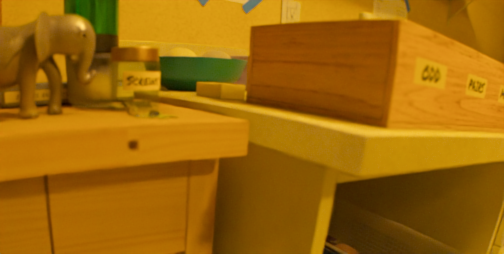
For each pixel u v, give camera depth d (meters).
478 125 0.386
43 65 0.363
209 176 0.408
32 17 0.663
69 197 0.349
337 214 1.005
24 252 0.349
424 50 0.284
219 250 0.503
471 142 0.352
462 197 0.681
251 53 0.428
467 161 0.362
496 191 0.610
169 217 0.405
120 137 0.307
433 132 0.311
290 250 0.379
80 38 0.341
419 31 0.272
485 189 0.631
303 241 0.359
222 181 0.471
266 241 0.412
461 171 0.674
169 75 0.625
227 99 0.491
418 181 0.775
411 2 1.083
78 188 0.350
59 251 0.365
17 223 0.336
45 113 0.402
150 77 0.391
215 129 0.343
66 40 0.338
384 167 0.286
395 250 0.843
